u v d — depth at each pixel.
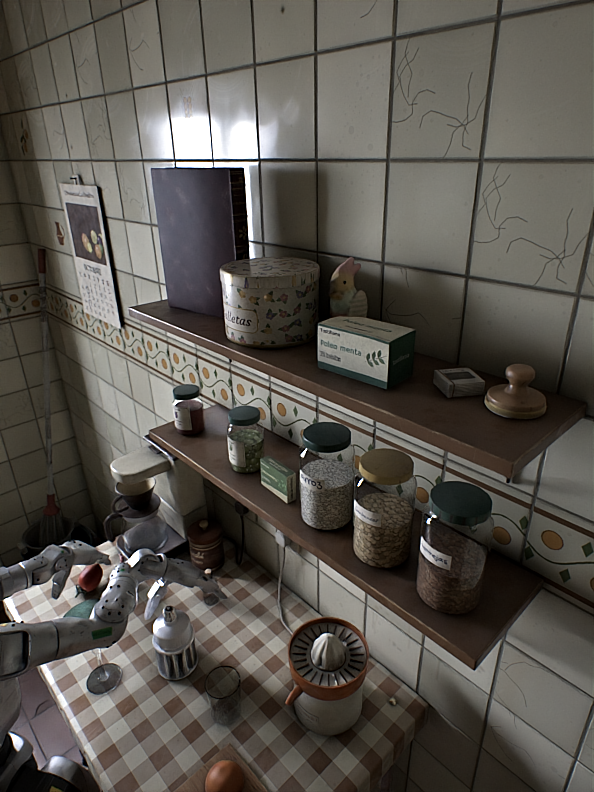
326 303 0.945
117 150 1.329
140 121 1.208
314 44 0.791
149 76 1.127
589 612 0.749
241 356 0.839
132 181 1.322
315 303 0.867
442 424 0.609
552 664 0.825
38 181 1.791
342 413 1.009
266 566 1.438
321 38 0.778
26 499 2.389
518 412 0.612
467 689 0.989
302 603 1.330
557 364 0.670
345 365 0.737
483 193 0.671
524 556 0.800
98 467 2.331
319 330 0.748
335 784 0.949
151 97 1.146
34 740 1.770
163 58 1.075
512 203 0.649
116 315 1.626
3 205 1.974
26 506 2.399
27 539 2.308
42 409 2.314
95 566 1.372
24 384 2.228
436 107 0.681
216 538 1.392
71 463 2.489
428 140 0.704
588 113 0.561
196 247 0.984
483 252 0.696
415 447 0.895
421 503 0.926
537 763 0.915
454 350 0.777
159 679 1.145
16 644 0.822
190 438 1.189
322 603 1.281
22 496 2.372
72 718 1.069
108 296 1.627
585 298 0.622
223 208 0.914
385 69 0.718
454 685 1.013
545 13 0.561
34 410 2.293
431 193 0.725
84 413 2.236
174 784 0.954
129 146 1.280
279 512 0.940
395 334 0.694
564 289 0.635
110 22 1.173
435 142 0.697
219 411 1.310
